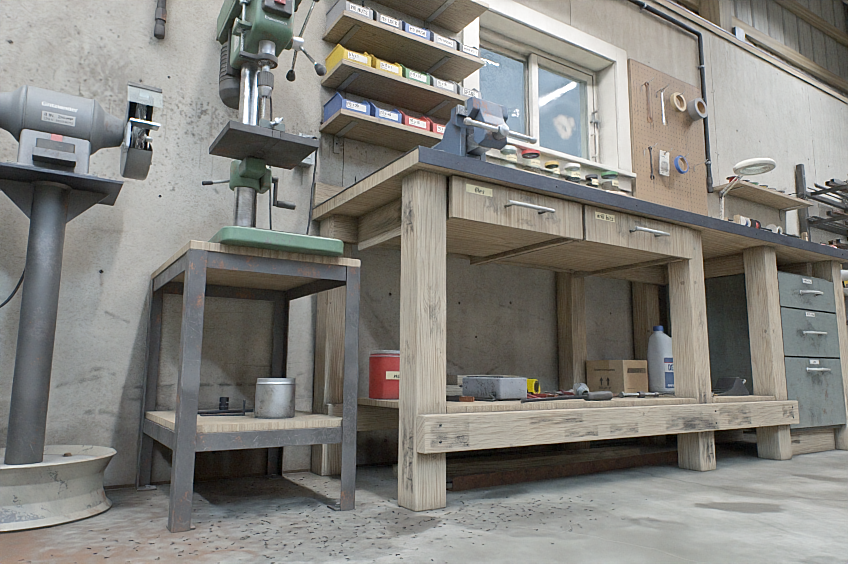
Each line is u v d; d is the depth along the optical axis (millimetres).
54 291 1463
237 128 1501
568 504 1525
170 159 1870
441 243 1566
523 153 2603
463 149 1681
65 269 1680
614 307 2916
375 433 2138
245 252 1388
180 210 1868
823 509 1486
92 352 1691
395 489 1706
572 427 1689
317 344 2027
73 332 1672
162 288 1797
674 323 2180
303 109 2140
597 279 2874
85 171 1489
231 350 1900
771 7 4608
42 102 1458
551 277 2709
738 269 2622
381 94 2257
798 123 4208
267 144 1597
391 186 1705
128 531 1244
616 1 3227
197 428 1293
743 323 2586
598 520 1361
